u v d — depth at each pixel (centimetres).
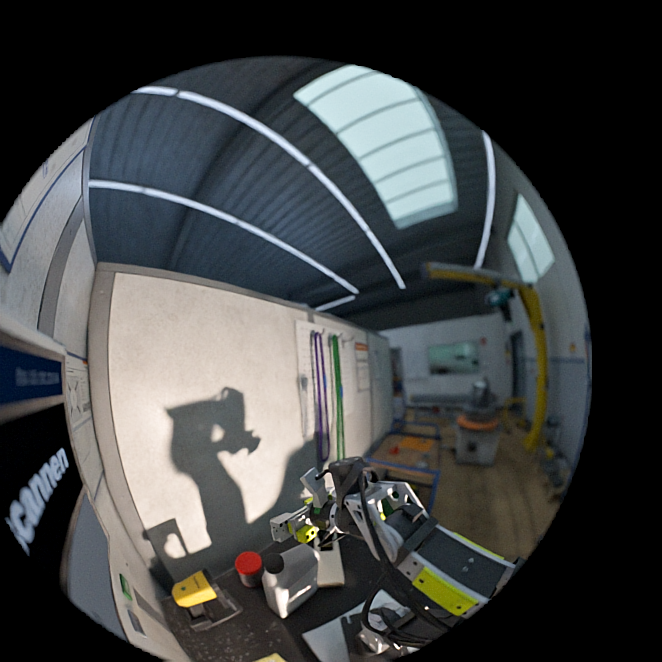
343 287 679.3
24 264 5.9
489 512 79.8
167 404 47.5
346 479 22.6
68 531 5.2
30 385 6.1
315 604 24.7
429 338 461.7
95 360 34.6
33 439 5.4
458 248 337.3
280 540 24.5
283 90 54.3
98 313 34.9
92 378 33.8
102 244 263.6
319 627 16.7
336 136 131.5
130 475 37.6
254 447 67.6
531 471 79.3
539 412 110.0
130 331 41.3
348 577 31.9
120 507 33.3
